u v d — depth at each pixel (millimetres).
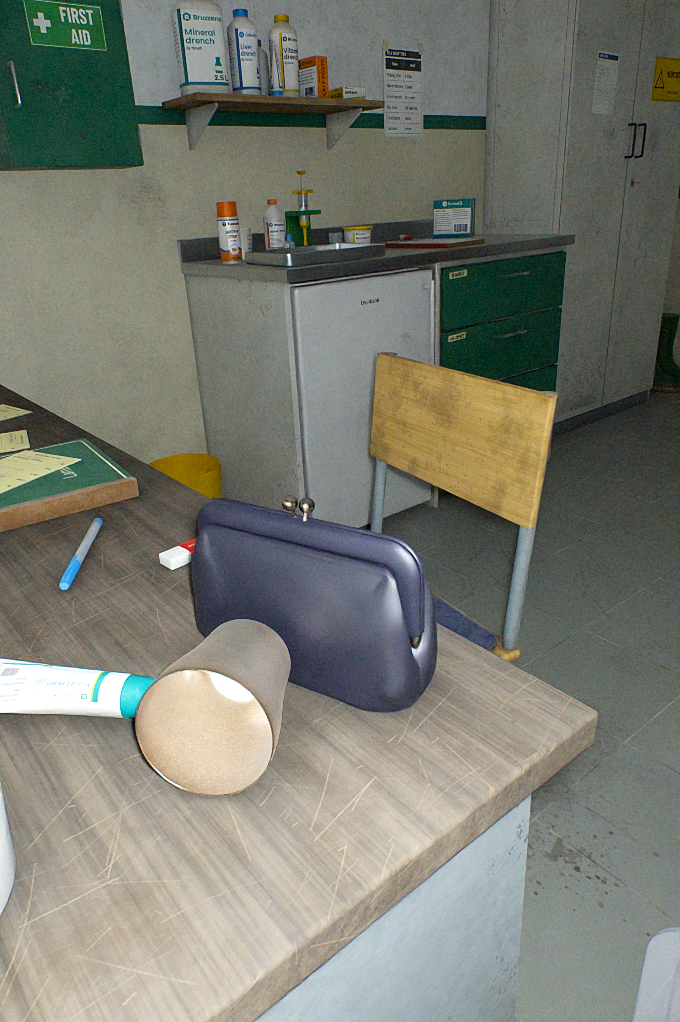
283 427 2161
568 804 1338
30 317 2114
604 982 1040
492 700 479
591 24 2660
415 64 2712
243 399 2302
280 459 2229
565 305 3051
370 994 422
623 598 1990
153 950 330
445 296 2327
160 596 630
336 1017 405
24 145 1838
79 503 816
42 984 319
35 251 2072
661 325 3873
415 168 2858
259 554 488
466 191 3067
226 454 2506
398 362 1172
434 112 2838
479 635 1039
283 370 2072
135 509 817
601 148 2902
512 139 2946
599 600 1986
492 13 2859
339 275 2023
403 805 400
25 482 851
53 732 472
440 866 392
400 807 399
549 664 1731
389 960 425
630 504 2569
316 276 1975
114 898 356
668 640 1798
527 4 2737
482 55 2910
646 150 3097
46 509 797
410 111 2759
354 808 400
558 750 443
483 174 3101
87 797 418
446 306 2343
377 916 365
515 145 2943
